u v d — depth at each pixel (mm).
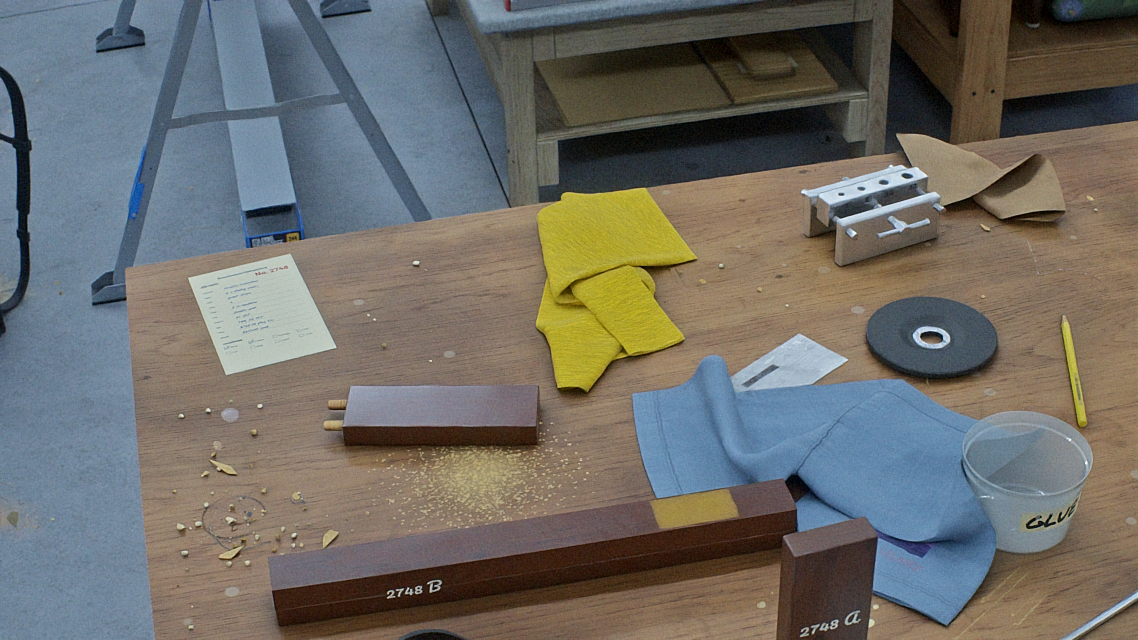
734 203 1933
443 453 1604
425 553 1439
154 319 1781
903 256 1844
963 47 3348
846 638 1237
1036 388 1660
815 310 1769
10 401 2937
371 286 1820
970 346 1697
